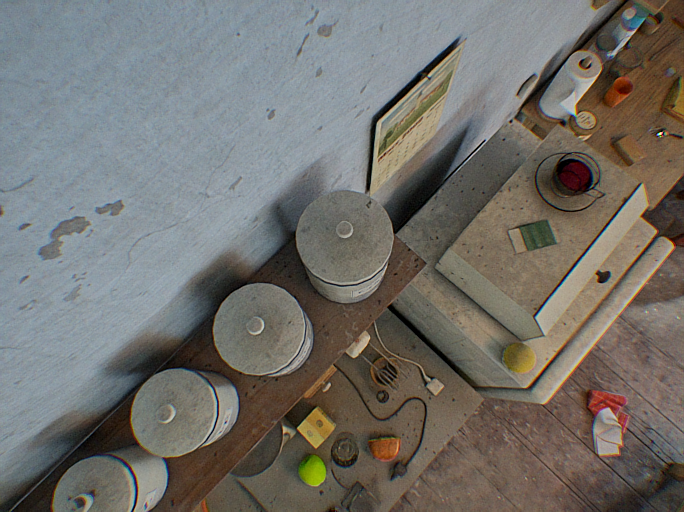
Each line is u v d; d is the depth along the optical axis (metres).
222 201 0.546
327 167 0.720
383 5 0.503
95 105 0.317
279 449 1.247
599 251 1.014
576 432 2.242
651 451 2.218
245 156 0.513
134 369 0.707
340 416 1.471
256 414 0.747
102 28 0.282
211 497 1.460
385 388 1.491
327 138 0.642
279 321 0.621
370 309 0.789
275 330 0.617
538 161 1.050
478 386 1.579
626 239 1.196
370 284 0.689
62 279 0.423
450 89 0.923
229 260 0.689
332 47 0.486
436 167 1.400
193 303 0.702
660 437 2.232
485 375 1.312
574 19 1.413
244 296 0.634
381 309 0.788
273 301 0.630
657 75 1.838
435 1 0.593
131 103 0.339
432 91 0.804
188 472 0.725
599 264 1.029
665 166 1.735
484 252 0.996
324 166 0.708
